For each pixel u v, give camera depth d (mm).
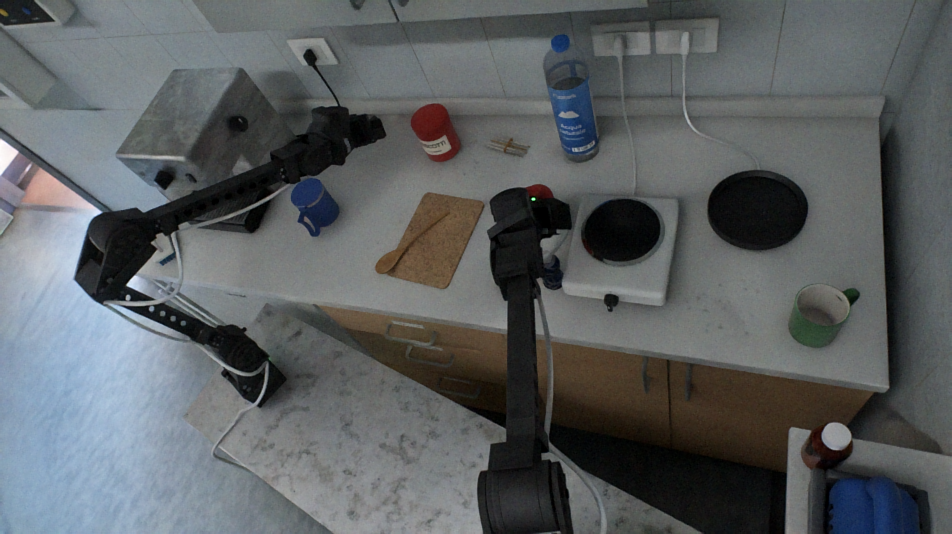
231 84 1439
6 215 3494
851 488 709
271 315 1536
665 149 1338
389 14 971
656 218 1170
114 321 2849
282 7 1024
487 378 1649
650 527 1042
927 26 1048
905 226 1080
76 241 3254
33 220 3474
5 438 2664
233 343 1287
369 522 1188
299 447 1318
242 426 1388
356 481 1240
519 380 713
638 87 1352
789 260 1124
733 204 1201
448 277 1321
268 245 1541
